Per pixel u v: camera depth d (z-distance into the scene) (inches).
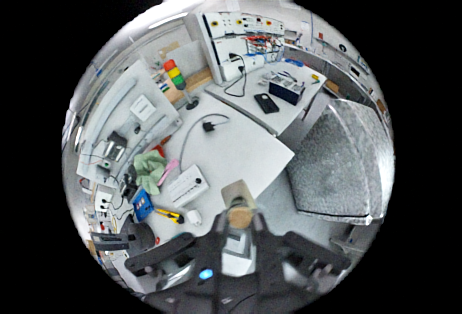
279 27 10.20
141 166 14.53
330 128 12.86
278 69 22.94
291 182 36.38
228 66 18.96
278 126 14.56
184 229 11.28
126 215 13.63
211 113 17.98
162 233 11.32
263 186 11.80
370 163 3.83
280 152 12.95
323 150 16.13
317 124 16.24
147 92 11.18
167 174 15.16
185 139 16.79
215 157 14.61
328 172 15.08
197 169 12.89
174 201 11.59
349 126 7.75
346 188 9.31
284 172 40.73
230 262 12.93
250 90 19.41
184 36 105.28
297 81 19.00
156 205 13.42
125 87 7.02
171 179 14.70
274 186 39.52
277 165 12.39
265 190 39.74
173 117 18.62
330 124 12.23
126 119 11.02
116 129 10.21
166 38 84.85
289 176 37.76
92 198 24.28
